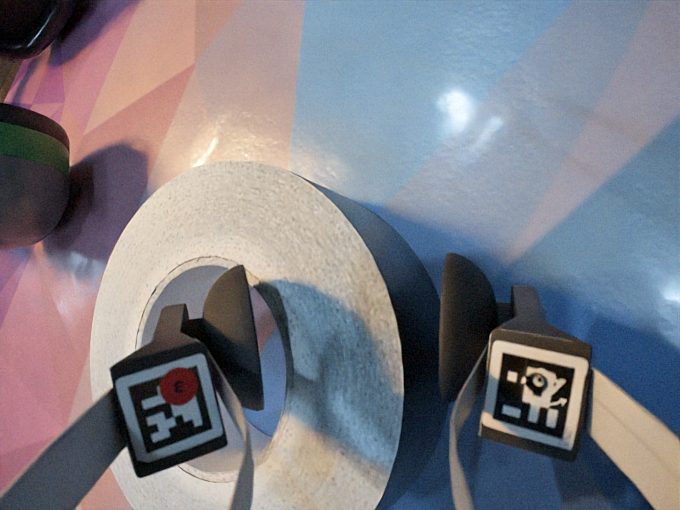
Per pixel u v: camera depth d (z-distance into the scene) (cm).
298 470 11.8
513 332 8.3
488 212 14.6
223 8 22.9
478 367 8.7
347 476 11.1
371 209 16.8
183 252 15.2
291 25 20.1
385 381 10.9
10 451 30.3
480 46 15.3
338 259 12.0
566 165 13.4
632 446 6.2
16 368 30.6
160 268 15.7
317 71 19.0
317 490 11.4
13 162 21.3
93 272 26.0
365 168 17.2
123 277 16.8
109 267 17.5
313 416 11.8
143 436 8.0
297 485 11.8
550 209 13.5
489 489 13.4
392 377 10.9
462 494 5.5
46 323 28.6
